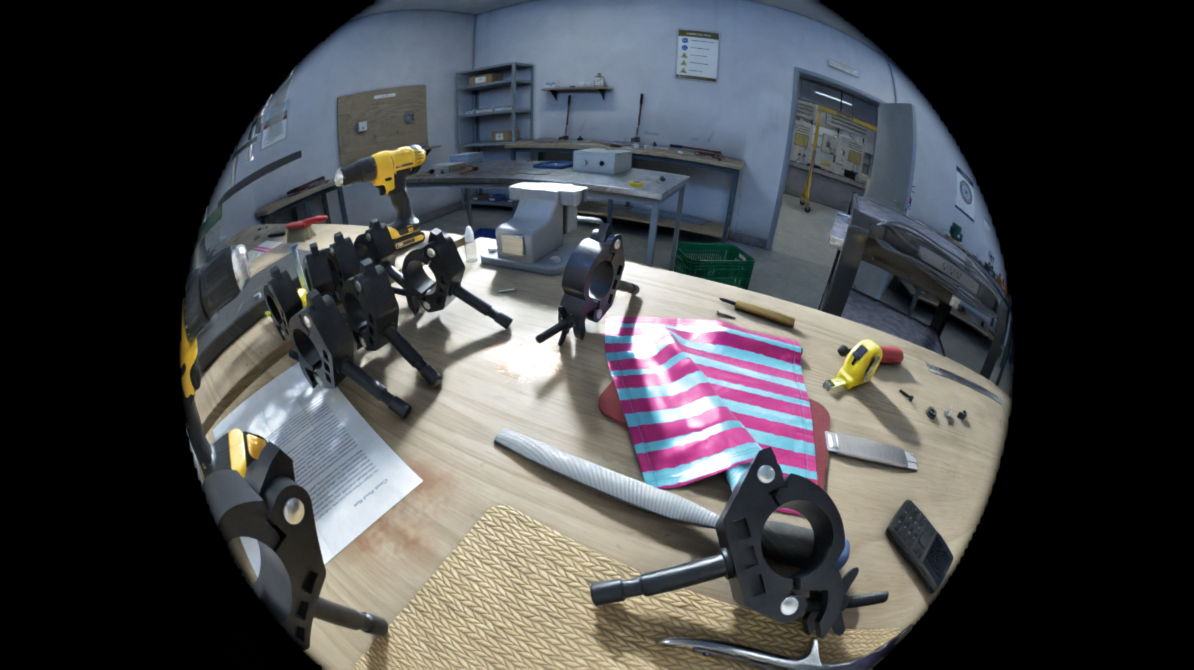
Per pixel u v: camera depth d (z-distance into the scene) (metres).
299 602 0.089
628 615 0.191
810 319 0.516
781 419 0.333
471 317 0.474
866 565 0.201
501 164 2.204
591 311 0.435
